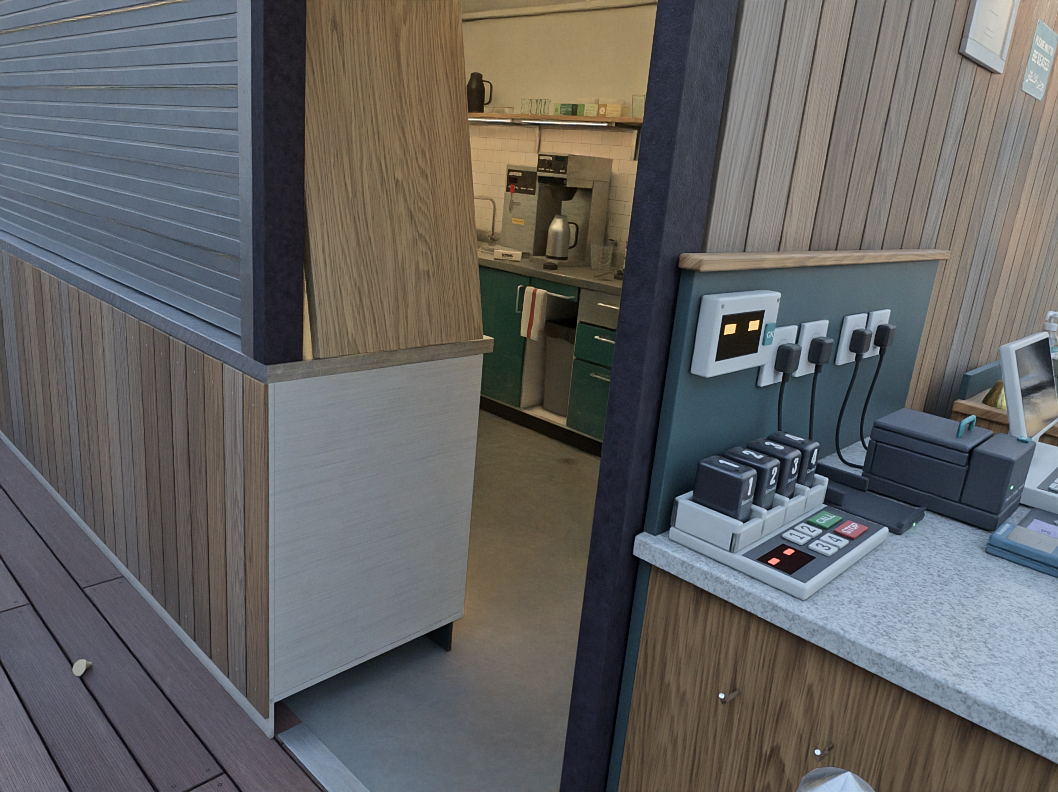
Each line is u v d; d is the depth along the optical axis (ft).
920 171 4.705
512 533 10.053
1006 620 2.904
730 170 3.159
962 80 4.824
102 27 6.817
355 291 5.647
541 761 6.219
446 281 6.257
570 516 10.716
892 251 4.422
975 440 3.799
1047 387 4.529
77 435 8.621
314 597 6.146
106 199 7.494
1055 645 2.765
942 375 6.219
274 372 5.375
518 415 14.346
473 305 6.480
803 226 3.763
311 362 5.569
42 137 8.525
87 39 7.107
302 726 6.339
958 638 2.750
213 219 5.948
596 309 12.455
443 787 5.867
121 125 6.898
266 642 5.929
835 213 3.987
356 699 6.722
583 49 14.573
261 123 4.890
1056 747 2.295
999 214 6.212
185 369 6.267
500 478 11.792
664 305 3.064
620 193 14.410
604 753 3.678
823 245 3.982
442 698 6.838
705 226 3.176
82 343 8.044
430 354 6.364
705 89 2.890
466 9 16.576
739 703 3.134
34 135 8.717
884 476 3.984
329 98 5.416
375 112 5.693
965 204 5.509
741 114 3.111
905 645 2.675
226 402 5.811
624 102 14.096
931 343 5.779
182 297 6.628
